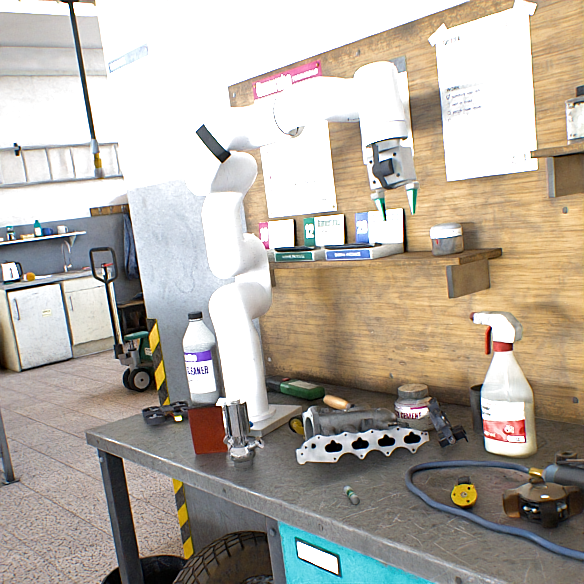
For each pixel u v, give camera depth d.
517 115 1.420
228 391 1.725
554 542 1.019
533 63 1.375
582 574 0.931
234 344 1.684
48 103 8.296
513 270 1.503
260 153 2.038
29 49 8.125
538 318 1.482
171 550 3.155
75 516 3.665
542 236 1.437
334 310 1.944
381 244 1.654
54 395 6.433
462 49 1.481
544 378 1.502
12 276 7.840
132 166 2.646
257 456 1.525
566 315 1.434
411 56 1.582
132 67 2.503
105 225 8.817
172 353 2.719
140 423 1.887
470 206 1.549
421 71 1.570
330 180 1.850
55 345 7.908
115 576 2.350
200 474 1.476
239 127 1.473
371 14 1.678
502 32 1.407
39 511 3.793
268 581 2.049
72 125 8.483
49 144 8.335
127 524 1.930
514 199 1.466
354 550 1.150
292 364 2.132
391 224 1.710
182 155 2.388
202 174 1.530
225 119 1.458
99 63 8.630
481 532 1.075
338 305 1.928
